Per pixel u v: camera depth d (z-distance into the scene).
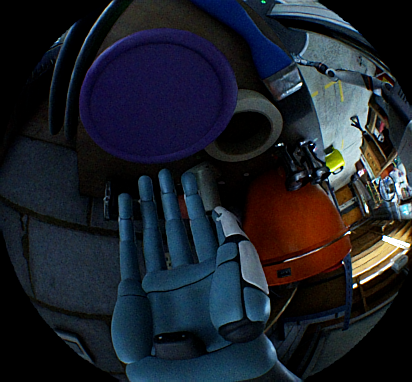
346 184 4.994
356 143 1.748
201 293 0.057
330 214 0.190
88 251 0.202
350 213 4.702
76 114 0.178
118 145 0.081
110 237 0.261
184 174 0.128
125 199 0.095
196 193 0.129
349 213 4.753
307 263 0.157
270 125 0.162
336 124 1.290
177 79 0.054
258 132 0.199
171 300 0.052
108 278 0.205
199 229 0.108
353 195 4.886
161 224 0.384
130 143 0.083
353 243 2.518
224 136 0.200
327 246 0.155
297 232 0.193
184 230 0.114
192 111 0.074
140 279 0.070
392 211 1.178
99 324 0.108
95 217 0.253
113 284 0.205
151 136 0.084
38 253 0.082
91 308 0.124
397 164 0.738
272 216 0.238
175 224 0.113
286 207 0.228
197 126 0.086
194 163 0.245
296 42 0.337
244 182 0.348
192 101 0.068
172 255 0.092
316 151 0.272
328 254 0.148
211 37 0.071
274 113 0.141
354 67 0.390
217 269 0.057
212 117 0.081
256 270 0.050
